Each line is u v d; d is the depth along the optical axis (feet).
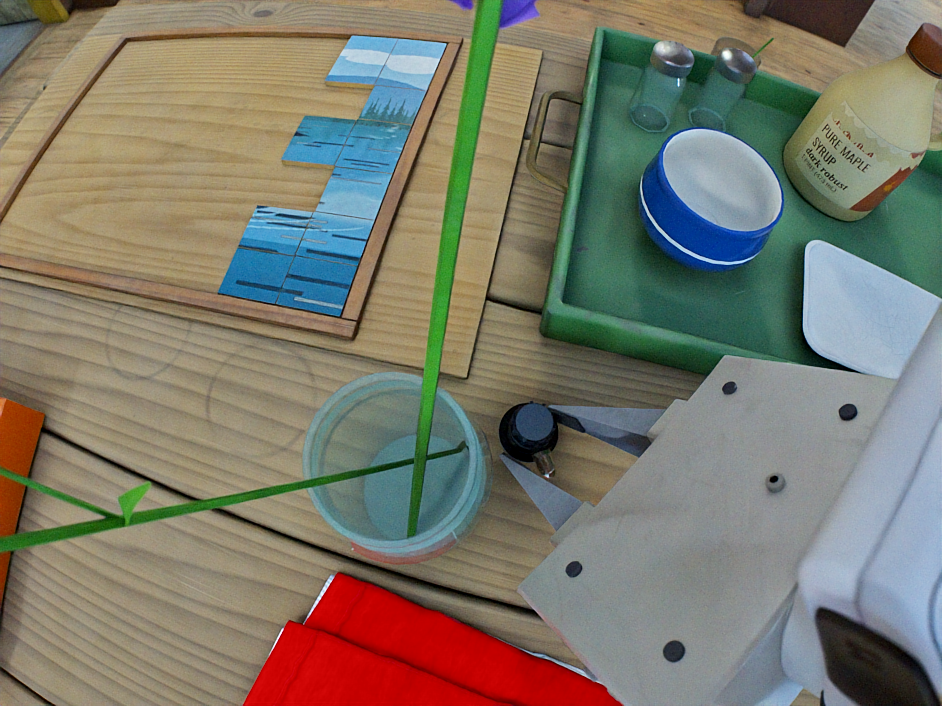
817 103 1.078
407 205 1.182
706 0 5.484
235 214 1.177
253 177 1.217
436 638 0.860
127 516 0.287
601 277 1.117
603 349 1.064
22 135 1.327
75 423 1.005
